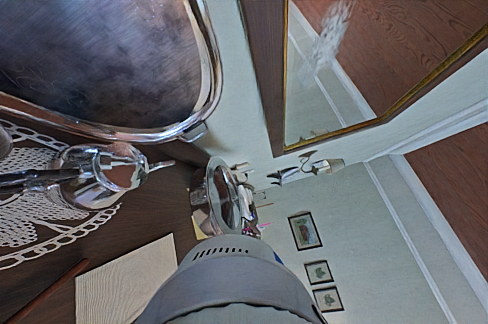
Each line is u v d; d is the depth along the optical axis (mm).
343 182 2398
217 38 253
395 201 2129
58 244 221
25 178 137
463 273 1715
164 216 447
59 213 232
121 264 294
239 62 316
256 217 2097
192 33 241
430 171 1873
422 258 1866
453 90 686
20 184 168
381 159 2342
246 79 363
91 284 241
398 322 1752
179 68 280
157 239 397
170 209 480
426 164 1897
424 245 1898
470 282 1676
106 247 281
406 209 2065
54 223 225
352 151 1470
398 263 1917
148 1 189
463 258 1728
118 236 308
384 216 2113
